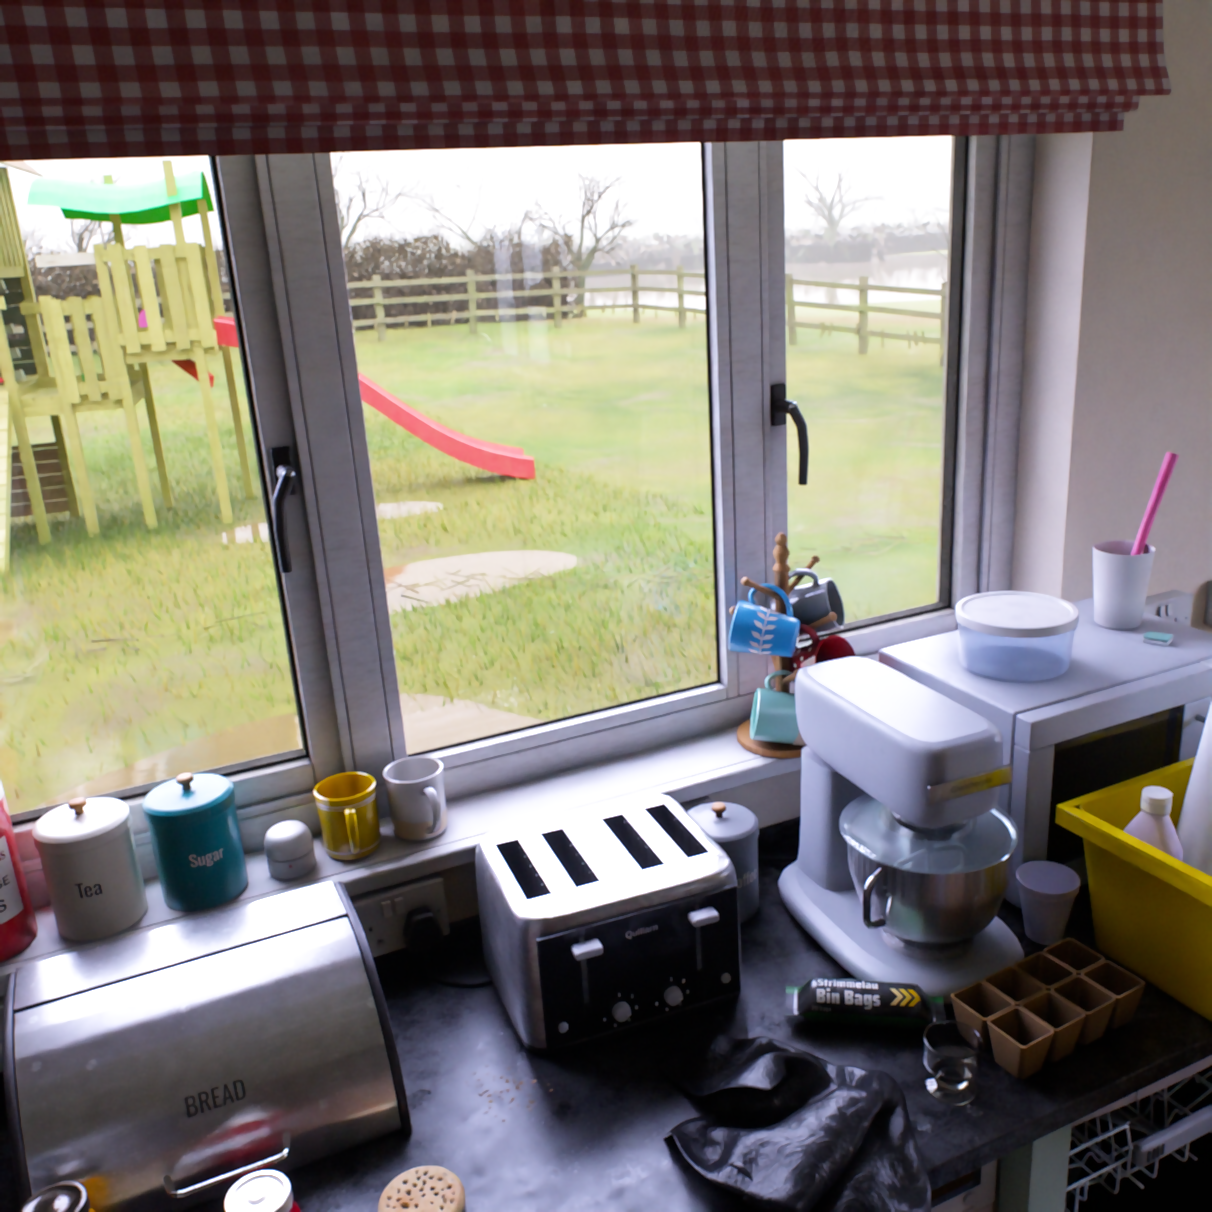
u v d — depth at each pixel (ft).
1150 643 5.549
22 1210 3.410
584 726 5.656
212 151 3.908
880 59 4.693
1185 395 6.326
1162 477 5.698
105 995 4.002
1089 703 4.941
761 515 5.774
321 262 4.545
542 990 4.261
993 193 5.920
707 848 4.642
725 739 5.909
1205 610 6.882
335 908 4.421
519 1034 4.471
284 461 4.704
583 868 4.640
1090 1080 4.126
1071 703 4.952
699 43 4.356
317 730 5.106
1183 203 5.941
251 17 3.695
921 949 4.683
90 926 4.460
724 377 5.475
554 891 4.401
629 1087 4.232
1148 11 5.251
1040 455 6.270
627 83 4.225
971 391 6.206
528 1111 4.146
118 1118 3.719
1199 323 6.225
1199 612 6.873
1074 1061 4.223
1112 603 5.715
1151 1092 4.829
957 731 4.413
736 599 5.853
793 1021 4.529
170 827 4.505
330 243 4.544
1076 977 4.413
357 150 4.107
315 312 4.586
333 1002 4.066
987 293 6.076
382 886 4.877
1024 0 4.959
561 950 4.240
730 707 6.011
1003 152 5.828
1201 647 5.467
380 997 4.099
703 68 4.361
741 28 4.422
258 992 4.045
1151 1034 4.336
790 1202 3.500
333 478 4.793
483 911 4.771
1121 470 6.266
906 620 6.483
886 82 4.691
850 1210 3.540
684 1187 3.773
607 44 4.204
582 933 4.253
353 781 5.087
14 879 4.387
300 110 3.923
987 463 6.342
